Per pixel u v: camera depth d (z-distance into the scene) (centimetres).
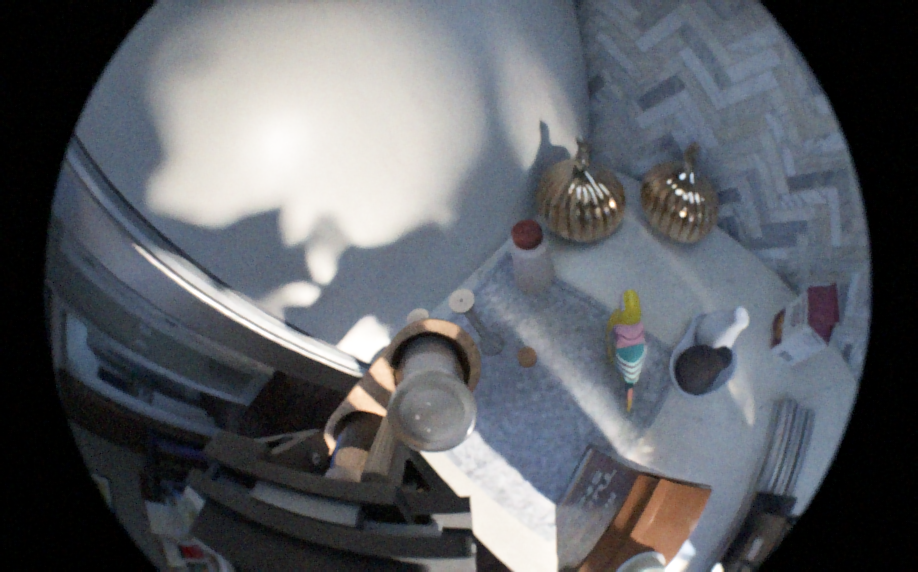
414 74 18.6
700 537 8.9
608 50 23.4
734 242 26.5
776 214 15.5
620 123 33.9
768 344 16.9
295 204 19.5
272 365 31.3
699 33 9.2
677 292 28.3
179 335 96.8
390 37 14.7
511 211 40.3
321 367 38.6
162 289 14.8
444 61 19.2
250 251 18.5
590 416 25.3
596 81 30.5
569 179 30.4
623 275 33.1
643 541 5.6
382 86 17.8
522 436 27.0
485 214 36.8
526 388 30.0
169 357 94.3
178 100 6.6
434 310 41.2
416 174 26.1
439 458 28.8
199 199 12.6
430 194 28.8
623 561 5.3
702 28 8.2
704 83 14.9
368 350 37.2
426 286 37.6
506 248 42.8
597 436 23.7
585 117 37.9
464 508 6.7
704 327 21.3
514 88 25.9
